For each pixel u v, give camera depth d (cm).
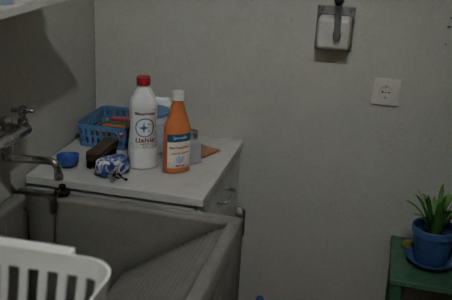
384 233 233.9
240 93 230.7
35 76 200.0
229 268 174.3
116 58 236.9
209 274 157.2
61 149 221.6
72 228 193.6
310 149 231.0
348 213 234.7
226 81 230.5
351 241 237.4
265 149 234.5
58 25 210.0
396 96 218.8
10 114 189.2
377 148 225.8
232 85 230.5
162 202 192.6
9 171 192.3
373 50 217.0
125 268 193.6
